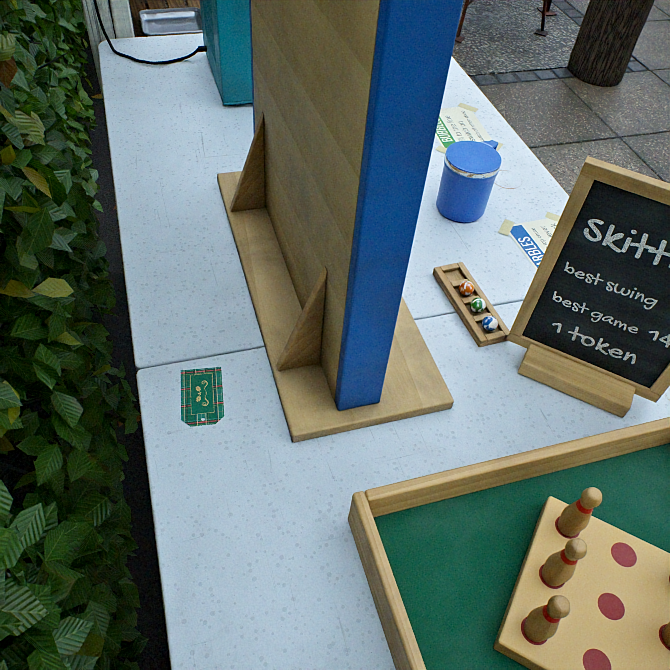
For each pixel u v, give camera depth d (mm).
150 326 848
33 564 719
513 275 961
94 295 1377
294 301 871
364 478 723
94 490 920
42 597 592
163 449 730
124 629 998
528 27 3307
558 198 1096
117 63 1298
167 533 666
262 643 602
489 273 960
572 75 2991
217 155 1112
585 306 763
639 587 621
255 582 639
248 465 724
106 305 1659
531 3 3514
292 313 856
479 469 669
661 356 759
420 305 907
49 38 1779
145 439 737
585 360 818
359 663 597
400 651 565
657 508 702
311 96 623
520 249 1001
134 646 1046
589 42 2856
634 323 746
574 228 701
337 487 713
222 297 891
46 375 805
